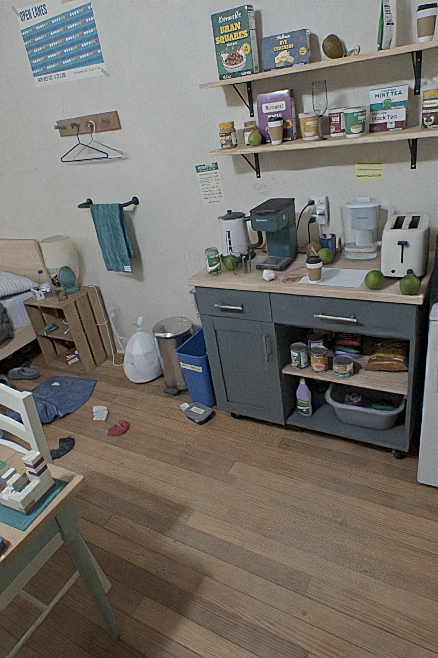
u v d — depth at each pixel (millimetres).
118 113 2456
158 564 1816
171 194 2541
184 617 1615
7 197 3269
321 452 2218
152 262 2867
